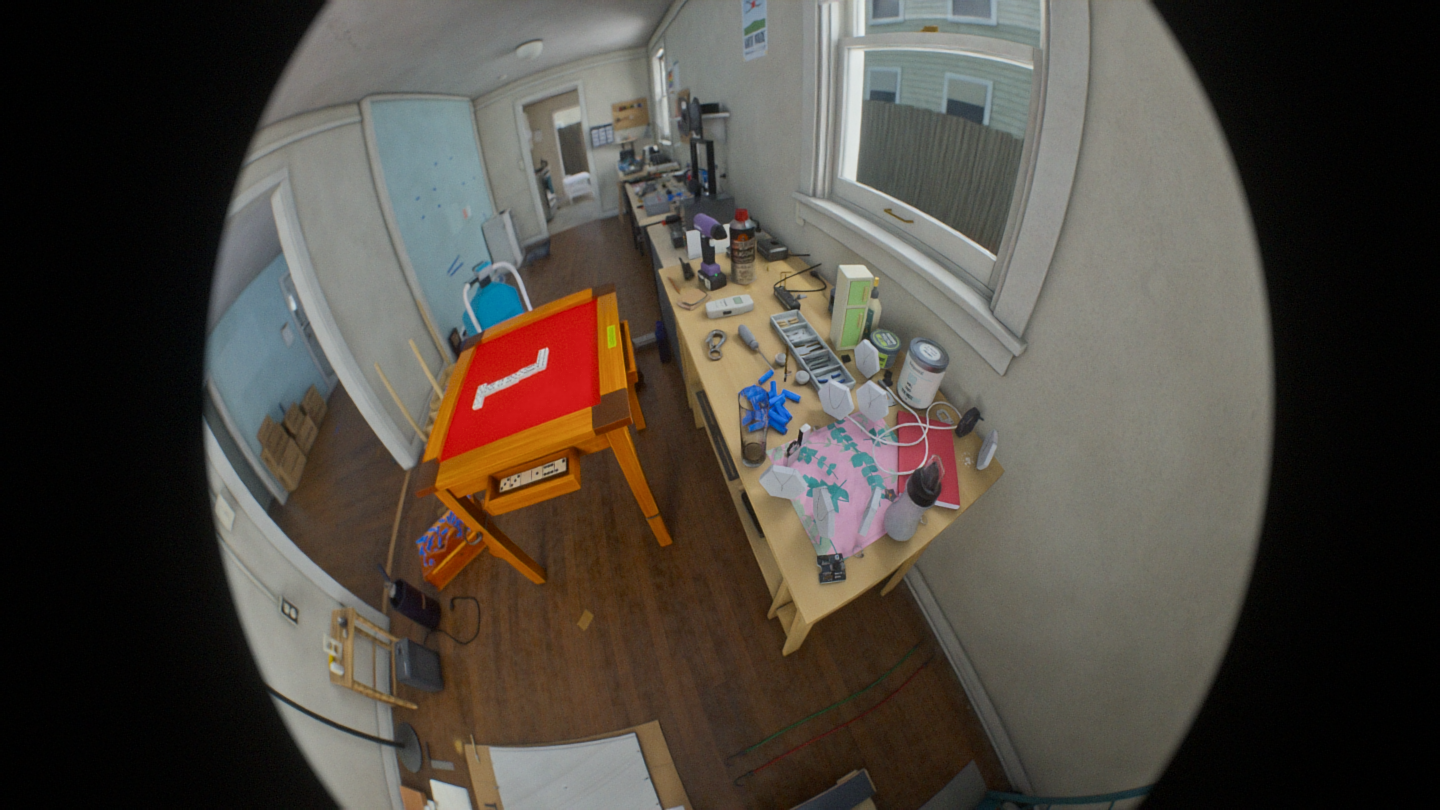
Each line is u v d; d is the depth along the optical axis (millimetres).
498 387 883
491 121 2888
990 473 598
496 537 895
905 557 508
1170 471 185
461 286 2520
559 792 560
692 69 1942
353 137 630
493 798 444
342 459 1468
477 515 818
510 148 3295
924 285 782
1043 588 514
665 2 1786
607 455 1622
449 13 569
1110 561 319
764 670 964
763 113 1288
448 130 1977
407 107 1141
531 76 2788
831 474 636
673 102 2717
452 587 1052
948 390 805
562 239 4188
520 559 1012
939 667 870
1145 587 204
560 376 917
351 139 616
